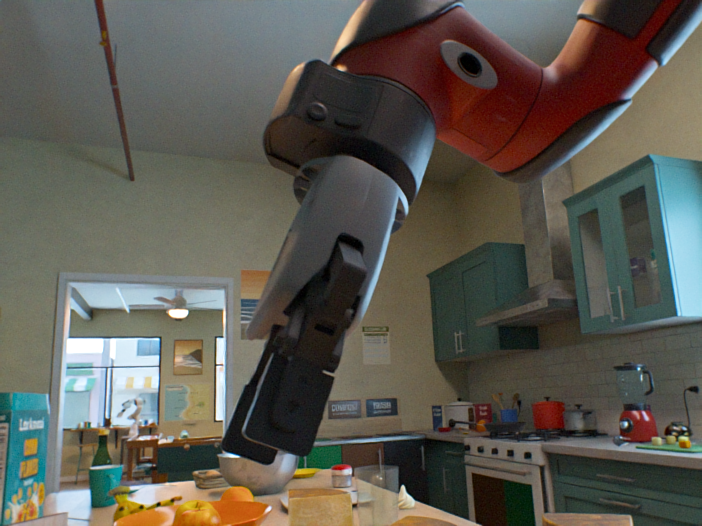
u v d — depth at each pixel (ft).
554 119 1.317
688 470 6.550
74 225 12.788
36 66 10.180
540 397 12.360
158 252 13.306
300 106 1.052
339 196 0.941
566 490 8.579
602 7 1.264
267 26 9.399
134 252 13.118
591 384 10.850
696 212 8.358
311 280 0.935
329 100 1.081
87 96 11.215
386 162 1.090
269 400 0.803
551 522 2.079
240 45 9.859
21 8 8.722
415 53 1.152
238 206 14.215
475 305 13.198
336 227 0.913
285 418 0.780
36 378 11.908
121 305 33.098
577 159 11.452
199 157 14.126
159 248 13.333
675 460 6.571
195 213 13.801
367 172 0.994
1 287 12.031
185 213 13.716
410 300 15.349
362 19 1.198
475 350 13.101
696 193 8.443
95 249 12.837
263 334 1.099
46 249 12.485
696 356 8.669
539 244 11.281
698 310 7.959
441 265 15.915
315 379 0.816
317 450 12.132
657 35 1.233
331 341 0.812
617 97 1.309
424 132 1.139
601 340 10.620
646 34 1.233
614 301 8.956
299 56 10.248
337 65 1.200
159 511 3.446
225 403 13.125
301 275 0.860
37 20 9.002
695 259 8.148
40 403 3.357
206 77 10.761
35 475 3.259
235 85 11.073
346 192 0.950
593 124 1.329
